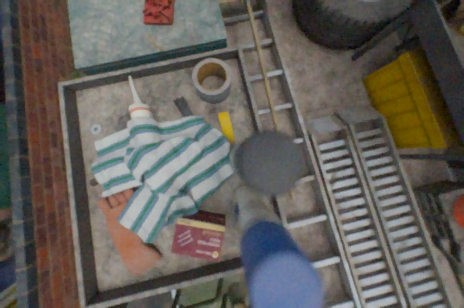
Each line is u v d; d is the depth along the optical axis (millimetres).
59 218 1348
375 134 746
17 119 1216
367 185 708
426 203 702
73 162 284
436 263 656
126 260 261
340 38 758
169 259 283
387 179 718
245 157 97
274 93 819
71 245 1392
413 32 801
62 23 1825
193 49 376
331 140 790
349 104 814
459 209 629
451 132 573
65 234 1365
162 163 253
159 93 322
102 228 289
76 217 268
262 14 841
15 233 1106
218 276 255
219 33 364
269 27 807
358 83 829
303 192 757
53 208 1320
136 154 243
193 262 282
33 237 1154
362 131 796
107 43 360
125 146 304
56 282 1228
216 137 288
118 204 280
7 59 1270
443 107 585
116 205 279
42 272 1160
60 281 1255
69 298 1288
